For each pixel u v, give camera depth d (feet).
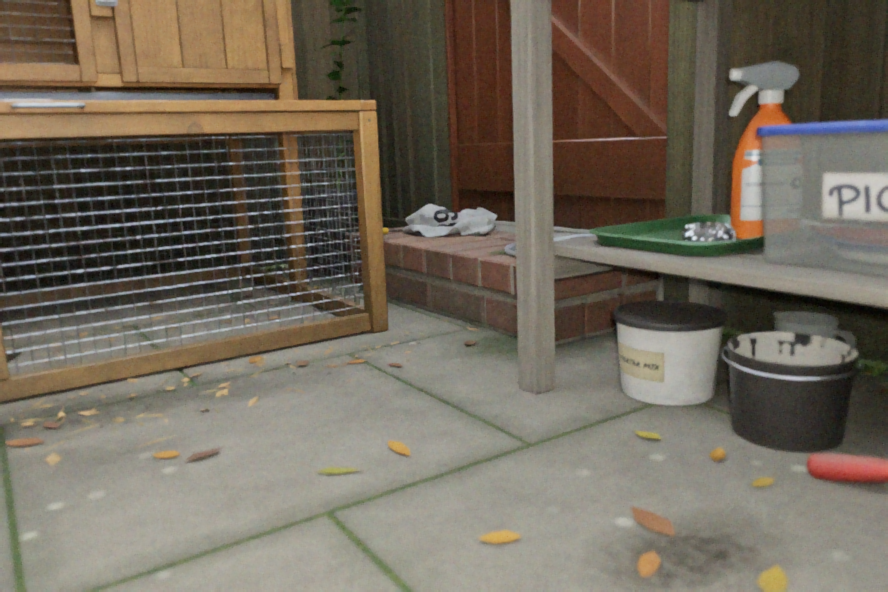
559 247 3.711
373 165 5.003
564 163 6.068
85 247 7.183
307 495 2.798
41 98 5.128
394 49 7.934
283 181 6.258
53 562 2.402
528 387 3.844
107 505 2.782
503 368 4.277
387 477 2.924
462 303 5.397
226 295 6.826
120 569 2.345
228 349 4.648
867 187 2.577
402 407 3.703
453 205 7.532
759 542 2.357
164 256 7.613
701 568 2.221
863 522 2.452
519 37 3.509
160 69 5.457
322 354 4.725
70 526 2.633
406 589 2.196
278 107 4.575
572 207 6.166
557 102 6.138
